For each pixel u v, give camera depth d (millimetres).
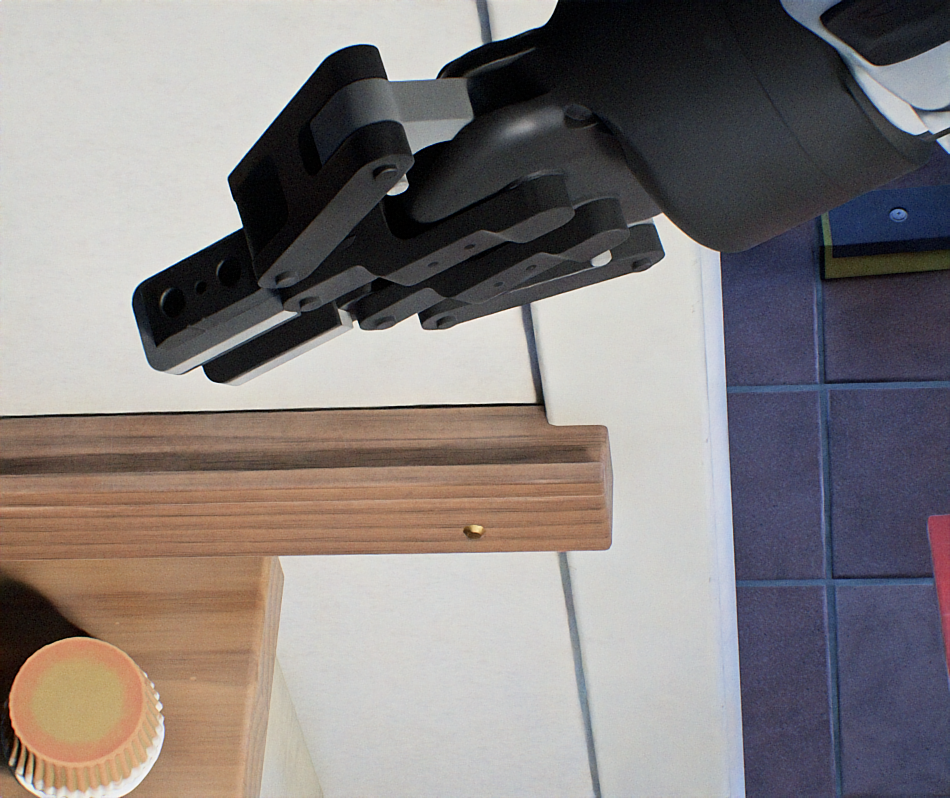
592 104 482
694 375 977
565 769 1271
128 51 868
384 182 484
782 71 468
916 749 2006
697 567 1087
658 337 959
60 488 1003
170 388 1026
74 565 1105
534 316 954
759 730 2032
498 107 490
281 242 503
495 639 1172
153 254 957
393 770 1282
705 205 488
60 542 1032
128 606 1088
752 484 2177
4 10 855
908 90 452
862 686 2046
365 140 474
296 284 529
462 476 984
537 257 537
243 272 536
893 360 2239
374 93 476
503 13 824
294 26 854
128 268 964
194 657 1069
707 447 1017
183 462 1019
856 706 2035
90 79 880
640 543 1074
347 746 1264
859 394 2221
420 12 845
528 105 486
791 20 464
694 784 1247
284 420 1026
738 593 2113
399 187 489
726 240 499
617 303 943
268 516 1008
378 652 1188
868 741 2015
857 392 2223
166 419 1033
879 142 477
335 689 1218
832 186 488
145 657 1072
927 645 2062
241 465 1014
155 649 1073
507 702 1219
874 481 2164
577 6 485
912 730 2016
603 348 966
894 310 2272
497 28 830
